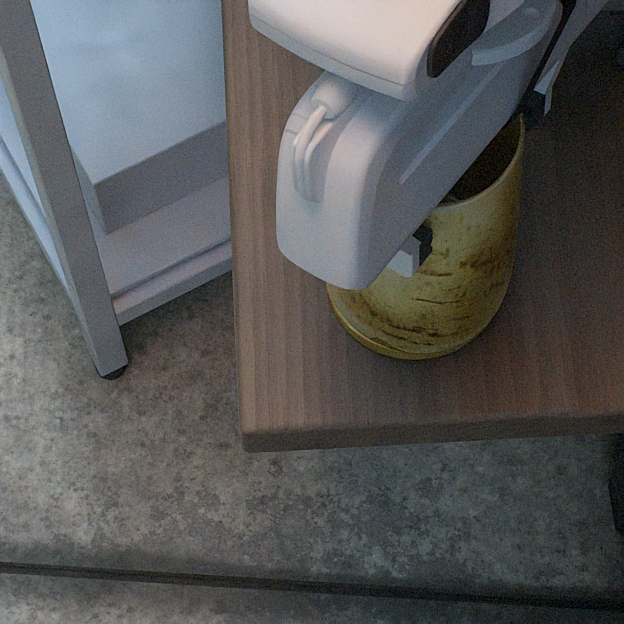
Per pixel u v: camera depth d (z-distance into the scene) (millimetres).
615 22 873
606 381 791
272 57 882
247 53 885
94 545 1779
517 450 1782
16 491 1812
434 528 1755
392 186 613
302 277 827
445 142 634
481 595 1725
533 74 674
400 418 793
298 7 560
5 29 1287
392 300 760
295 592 1739
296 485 1788
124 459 1817
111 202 1713
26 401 1855
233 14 896
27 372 1870
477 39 618
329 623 1723
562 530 1742
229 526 1775
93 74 1726
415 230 651
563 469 1769
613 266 815
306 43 562
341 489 1781
